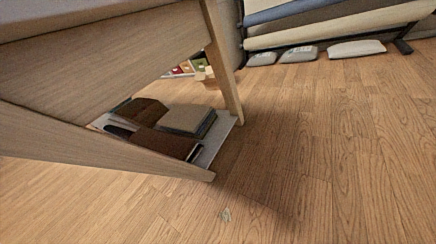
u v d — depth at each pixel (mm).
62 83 167
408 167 519
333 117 790
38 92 153
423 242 386
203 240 540
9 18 96
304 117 854
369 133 659
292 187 586
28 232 828
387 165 544
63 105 173
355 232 437
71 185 1040
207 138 763
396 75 886
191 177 496
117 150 231
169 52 290
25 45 138
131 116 1207
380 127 665
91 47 181
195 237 556
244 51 1862
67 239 718
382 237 414
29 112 141
